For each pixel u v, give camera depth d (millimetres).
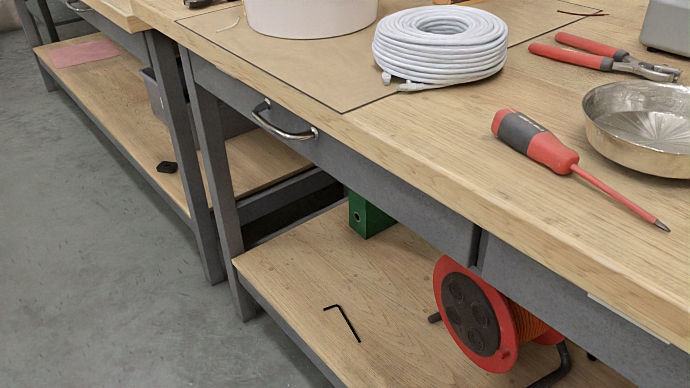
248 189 1646
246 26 874
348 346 1156
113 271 1727
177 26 904
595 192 480
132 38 1317
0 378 1410
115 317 1569
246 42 814
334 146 762
